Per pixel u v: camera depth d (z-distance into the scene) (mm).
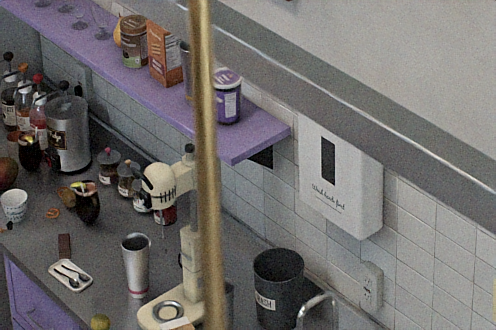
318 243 4310
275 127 4205
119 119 5102
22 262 4645
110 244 4710
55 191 4985
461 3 3476
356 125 2040
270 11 4149
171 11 2355
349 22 3864
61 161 5043
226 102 4175
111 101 5109
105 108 5164
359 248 4143
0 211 4896
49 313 4632
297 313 4292
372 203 3909
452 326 3896
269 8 4148
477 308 3782
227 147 4126
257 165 4452
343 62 3942
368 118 2013
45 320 4680
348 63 3925
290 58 2159
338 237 4213
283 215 4420
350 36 3879
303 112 2138
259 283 4237
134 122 5017
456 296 3841
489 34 3428
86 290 4509
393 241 3998
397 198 3924
